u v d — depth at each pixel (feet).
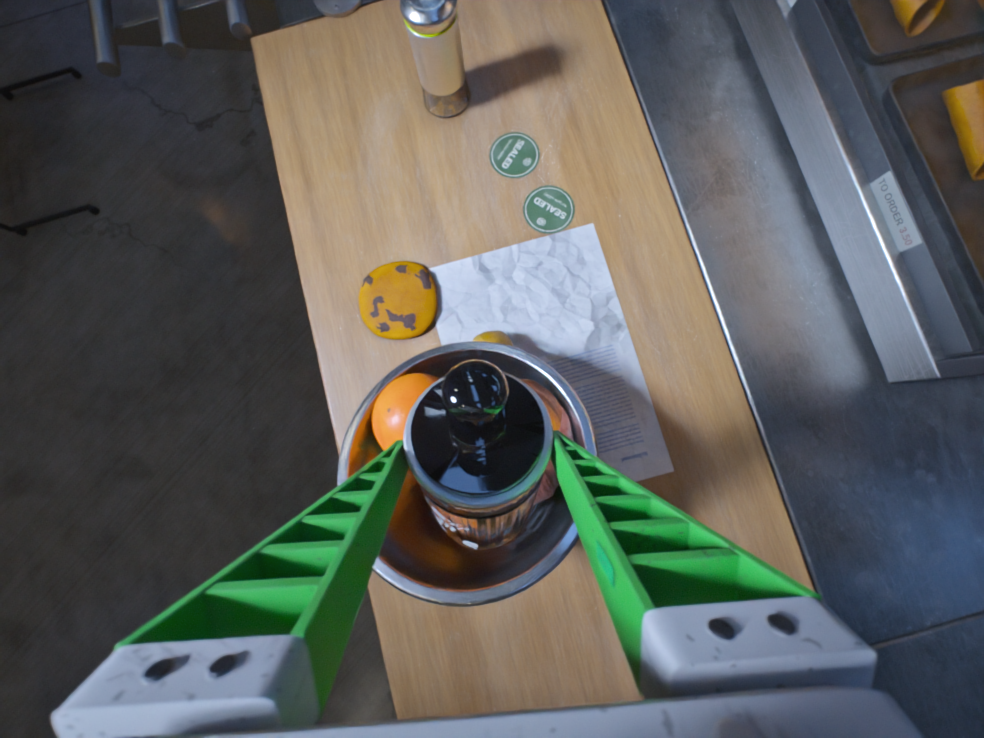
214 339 4.426
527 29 1.666
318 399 4.296
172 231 4.613
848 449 1.404
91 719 0.210
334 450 4.220
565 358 1.480
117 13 5.035
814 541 1.369
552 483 1.101
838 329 1.459
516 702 1.338
